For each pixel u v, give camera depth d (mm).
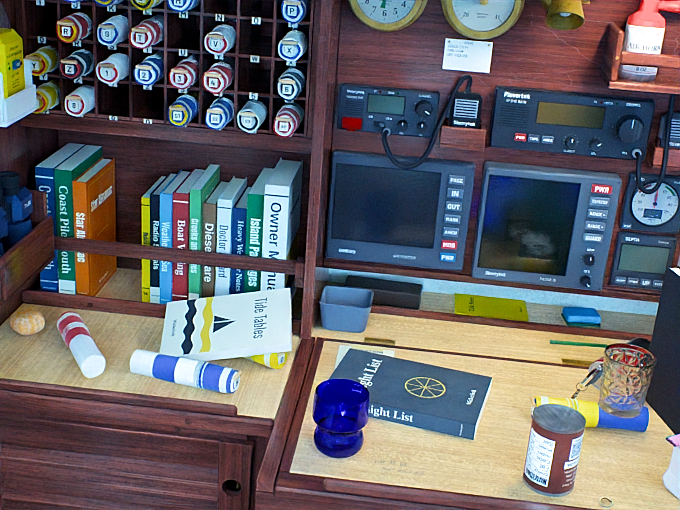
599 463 1518
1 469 1656
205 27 1727
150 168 2002
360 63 1799
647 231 1858
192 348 1703
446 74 1790
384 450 1510
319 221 1779
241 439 1597
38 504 1673
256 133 1768
